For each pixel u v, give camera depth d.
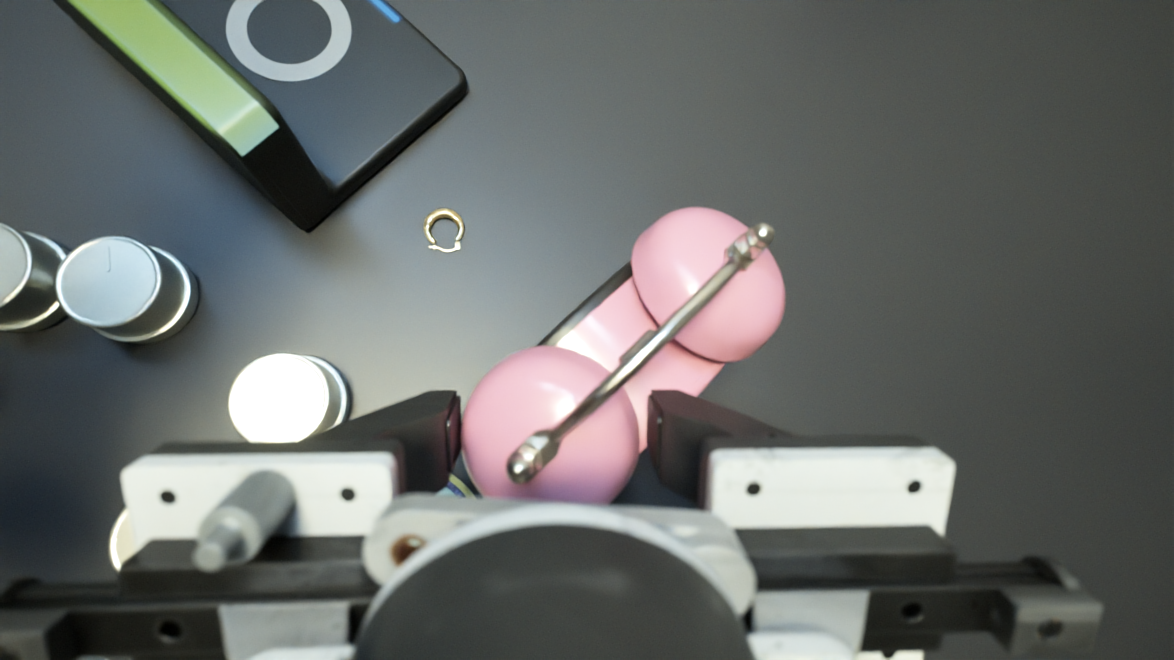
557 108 0.334
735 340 0.178
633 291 0.196
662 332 0.141
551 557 0.070
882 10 0.380
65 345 0.275
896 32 0.378
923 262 0.347
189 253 0.291
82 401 0.271
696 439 0.154
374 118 0.305
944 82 0.375
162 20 0.220
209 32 0.302
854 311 0.335
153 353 0.280
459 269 0.308
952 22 0.386
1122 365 0.352
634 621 0.062
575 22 0.347
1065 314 0.353
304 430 0.255
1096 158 0.380
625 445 0.166
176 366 0.280
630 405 0.173
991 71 0.382
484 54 0.334
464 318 0.303
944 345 0.338
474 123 0.325
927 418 0.328
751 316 0.177
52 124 0.294
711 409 0.162
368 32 0.314
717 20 0.361
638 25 0.352
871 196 0.351
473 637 0.059
